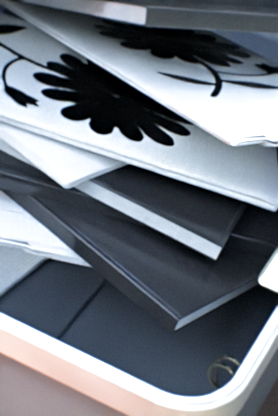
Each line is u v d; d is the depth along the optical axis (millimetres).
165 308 544
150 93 574
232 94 588
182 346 623
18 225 574
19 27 661
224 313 644
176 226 578
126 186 588
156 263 572
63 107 598
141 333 627
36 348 479
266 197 593
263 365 493
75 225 574
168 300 550
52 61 639
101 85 632
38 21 664
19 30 658
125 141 590
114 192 580
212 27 571
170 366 611
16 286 640
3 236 564
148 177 604
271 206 595
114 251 568
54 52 650
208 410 462
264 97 595
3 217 576
